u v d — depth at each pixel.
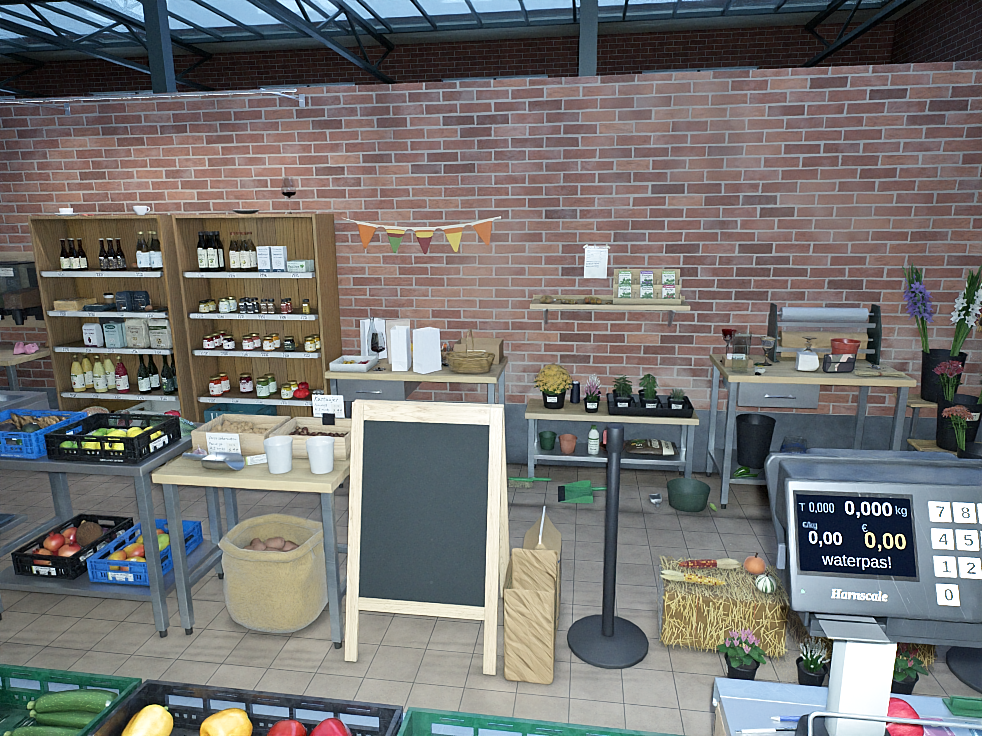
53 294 4.655
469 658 2.634
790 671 2.543
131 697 1.397
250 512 3.949
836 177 3.952
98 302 4.737
